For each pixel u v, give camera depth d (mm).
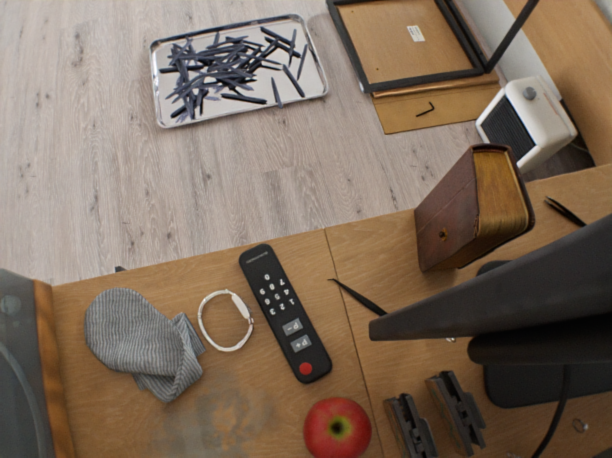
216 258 462
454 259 409
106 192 1038
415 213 482
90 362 418
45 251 979
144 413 404
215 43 1196
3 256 968
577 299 100
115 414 401
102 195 1035
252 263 446
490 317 147
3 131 1091
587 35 819
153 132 1100
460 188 354
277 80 1168
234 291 451
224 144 1094
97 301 435
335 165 1085
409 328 241
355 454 345
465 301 165
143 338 415
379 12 1250
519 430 408
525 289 121
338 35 1237
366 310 449
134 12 1252
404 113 1142
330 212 1042
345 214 1041
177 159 1075
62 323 430
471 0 1269
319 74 1177
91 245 990
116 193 1038
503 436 406
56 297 439
